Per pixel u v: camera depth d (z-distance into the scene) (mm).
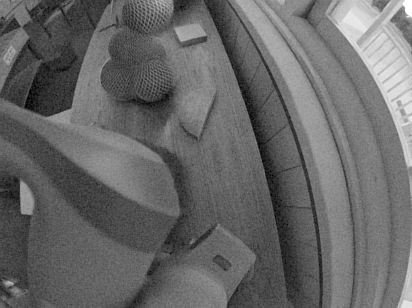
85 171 53
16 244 735
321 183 203
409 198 118
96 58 428
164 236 87
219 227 166
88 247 52
